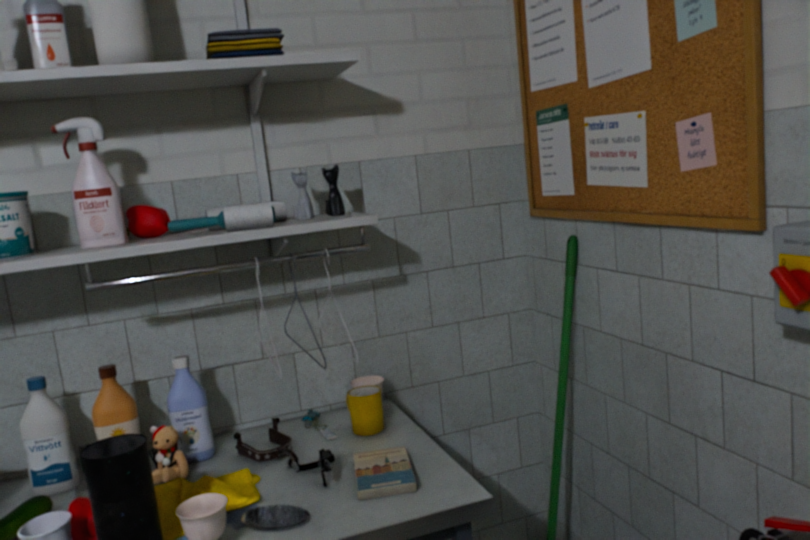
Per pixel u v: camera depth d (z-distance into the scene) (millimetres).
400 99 1776
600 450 1726
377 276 1807
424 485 1322
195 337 1677
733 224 1179
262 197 1672
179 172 1625
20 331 1552
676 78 1263
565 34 1572
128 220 1507
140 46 1391
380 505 1263
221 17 1616
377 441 1560
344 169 1746
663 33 1277
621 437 1630
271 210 1466
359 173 1760
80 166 1393
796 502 1167
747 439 1251
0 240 1340
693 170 1257
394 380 1856
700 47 1197
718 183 1205
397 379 1858
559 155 1671
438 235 1848
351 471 1419
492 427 1969
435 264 1855
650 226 1416
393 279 1822
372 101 1753
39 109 1518
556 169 1693
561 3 1569
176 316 1657
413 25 1765
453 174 1842
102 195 1395
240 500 1318
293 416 1778
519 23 1750
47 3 1365
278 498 1334
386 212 1795
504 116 1875
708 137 1208
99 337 1607
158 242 1378
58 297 1569
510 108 1878
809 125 1036
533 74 1729
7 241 1346
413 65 1777
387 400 1827
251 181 1676
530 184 1816
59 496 1453
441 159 1826
